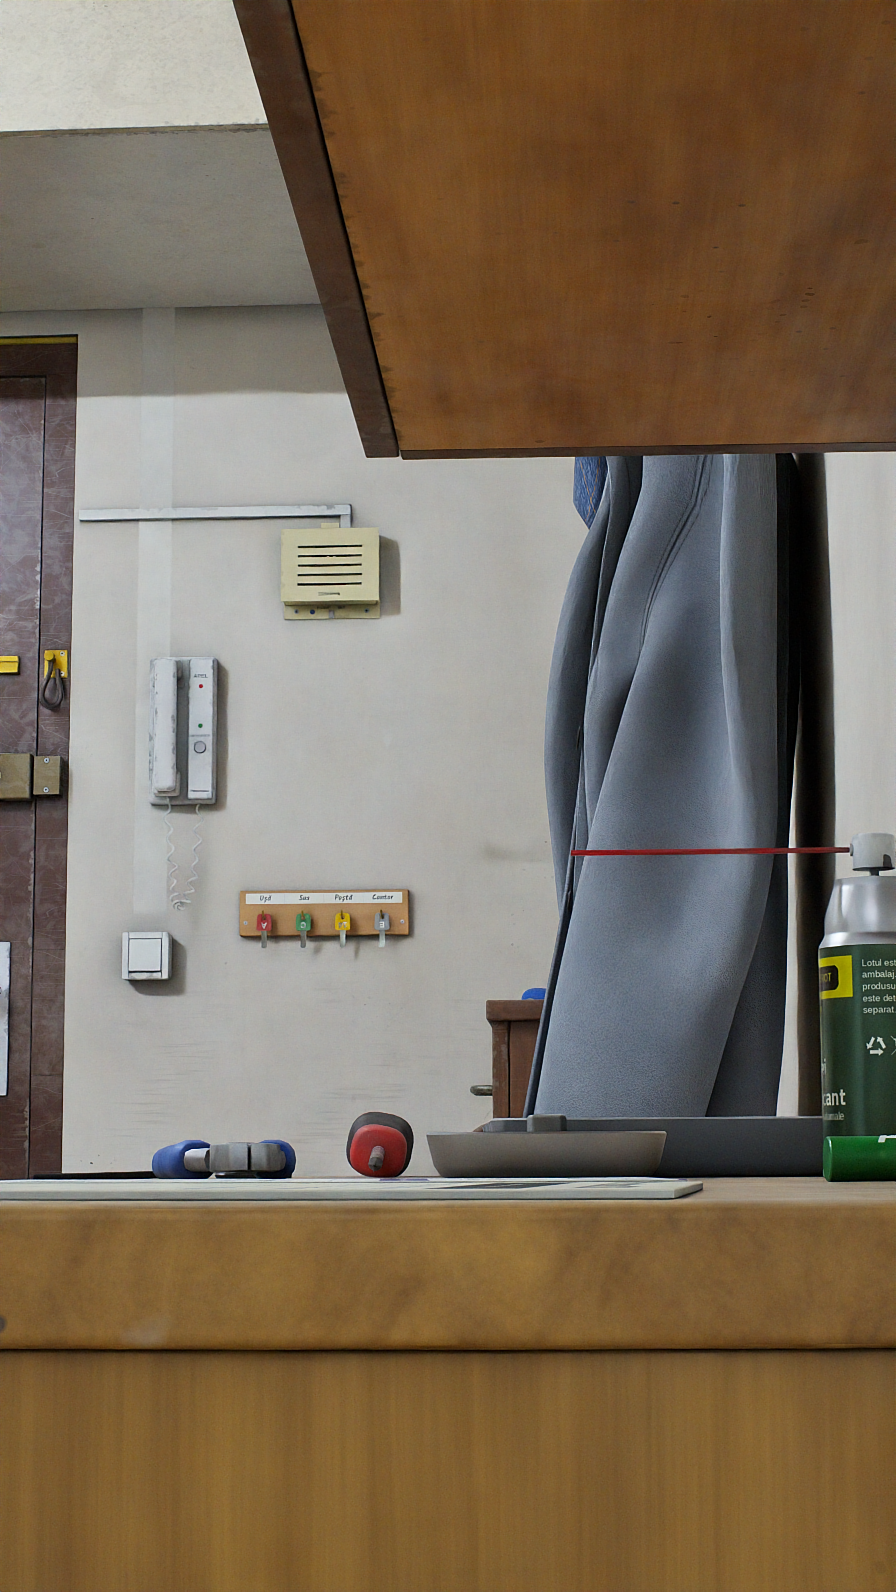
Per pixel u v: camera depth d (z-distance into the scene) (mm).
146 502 3856
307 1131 3693
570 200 932
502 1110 2626
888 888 946
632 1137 899
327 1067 3706
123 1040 3728
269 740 3788
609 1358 419
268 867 3758
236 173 3371
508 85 831
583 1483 416
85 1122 3712
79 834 3780
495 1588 414
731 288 1027
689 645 1816
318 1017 3719
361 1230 419
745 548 1722
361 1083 3700
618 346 1100
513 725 3773
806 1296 414
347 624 3810
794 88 834
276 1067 3710
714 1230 416
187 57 3230
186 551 3841
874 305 1048
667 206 938
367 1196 452
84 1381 423
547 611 3797
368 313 1056
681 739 1800
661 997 1718
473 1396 419
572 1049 1740
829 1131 941
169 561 3839
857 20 783
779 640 1811
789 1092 2084
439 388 1159
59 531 3855
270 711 3795
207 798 3750
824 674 1763
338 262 998
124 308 3904
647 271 1007
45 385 3903
